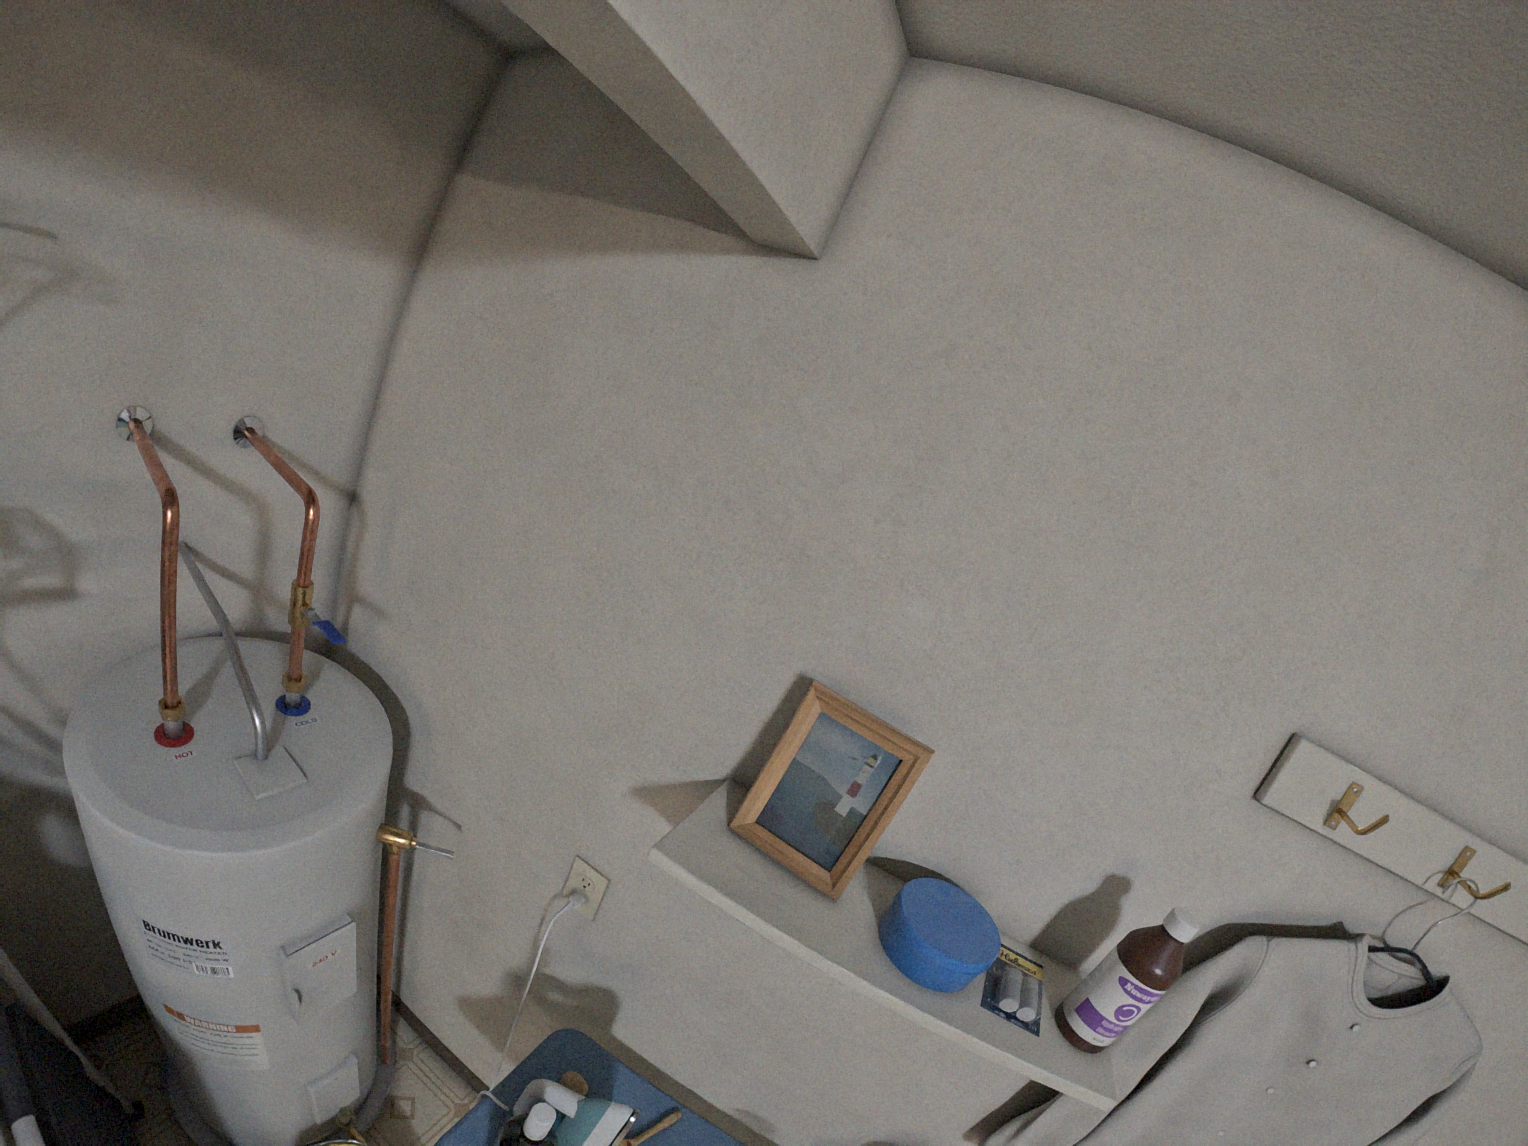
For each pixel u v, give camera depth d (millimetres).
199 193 536
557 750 837
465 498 884
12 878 535
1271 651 456
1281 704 452
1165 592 503
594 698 797
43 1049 393
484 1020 1038
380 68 651
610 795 801
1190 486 486
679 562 725
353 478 1021
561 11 259
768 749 693
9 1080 268
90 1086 458
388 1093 996
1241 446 460
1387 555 395
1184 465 487
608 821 808
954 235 562
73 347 476
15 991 410
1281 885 445
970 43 486
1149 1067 453
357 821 664
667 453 723
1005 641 575
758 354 665
